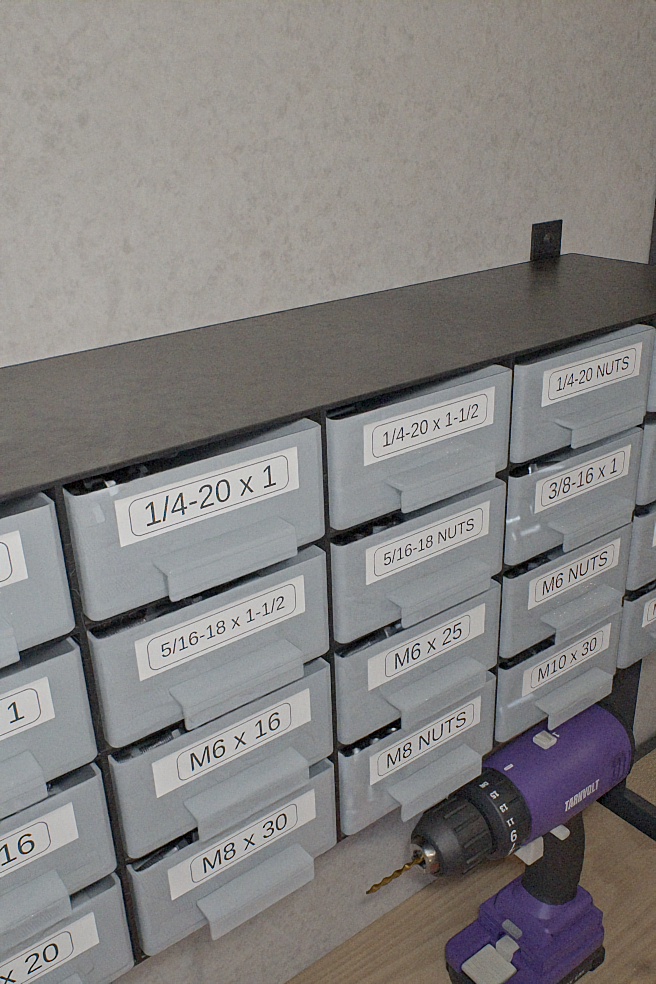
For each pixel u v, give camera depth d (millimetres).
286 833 429
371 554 405
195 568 366
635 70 642
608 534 555
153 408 370
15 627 330
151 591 351
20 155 410
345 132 511
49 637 324
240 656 391
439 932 763
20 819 390
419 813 767
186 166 460
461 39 540
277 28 467
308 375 404
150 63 433
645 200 695
